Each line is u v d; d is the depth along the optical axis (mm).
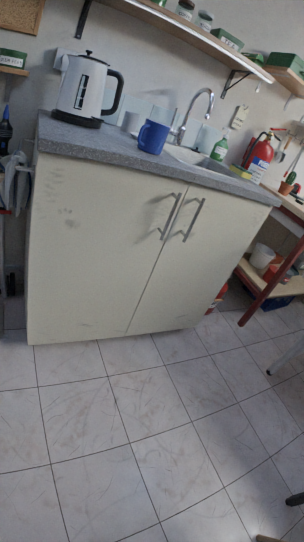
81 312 958
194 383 1206
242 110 1153
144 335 1347
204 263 1050
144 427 951
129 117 904
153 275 976
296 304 2246
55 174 581
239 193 825
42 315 887
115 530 624
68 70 663
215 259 1061
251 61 827
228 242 1019
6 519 545
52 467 721
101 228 743
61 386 969
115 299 984
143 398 1055
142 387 1097
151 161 633
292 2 825
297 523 755
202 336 1492
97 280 879
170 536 649
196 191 784
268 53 990
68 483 698
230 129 1228
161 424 984
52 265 760
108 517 651
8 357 974
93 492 701
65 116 712
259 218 993
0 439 724
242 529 711
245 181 978
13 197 723
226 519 733
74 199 647
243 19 847
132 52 831
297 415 1226
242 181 919
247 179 1048
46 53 728
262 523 740
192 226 820
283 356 1325
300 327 1953
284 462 981
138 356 1226
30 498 620
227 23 845
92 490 705
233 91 1084
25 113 843
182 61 916
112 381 1071
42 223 655
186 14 691
